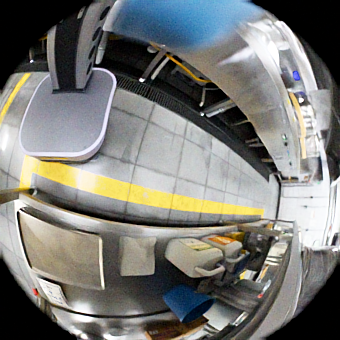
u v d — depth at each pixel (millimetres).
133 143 729
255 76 428
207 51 387
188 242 550
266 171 2130
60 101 289
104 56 565
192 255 429
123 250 449
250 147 1644
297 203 2429
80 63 194
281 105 521
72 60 163
